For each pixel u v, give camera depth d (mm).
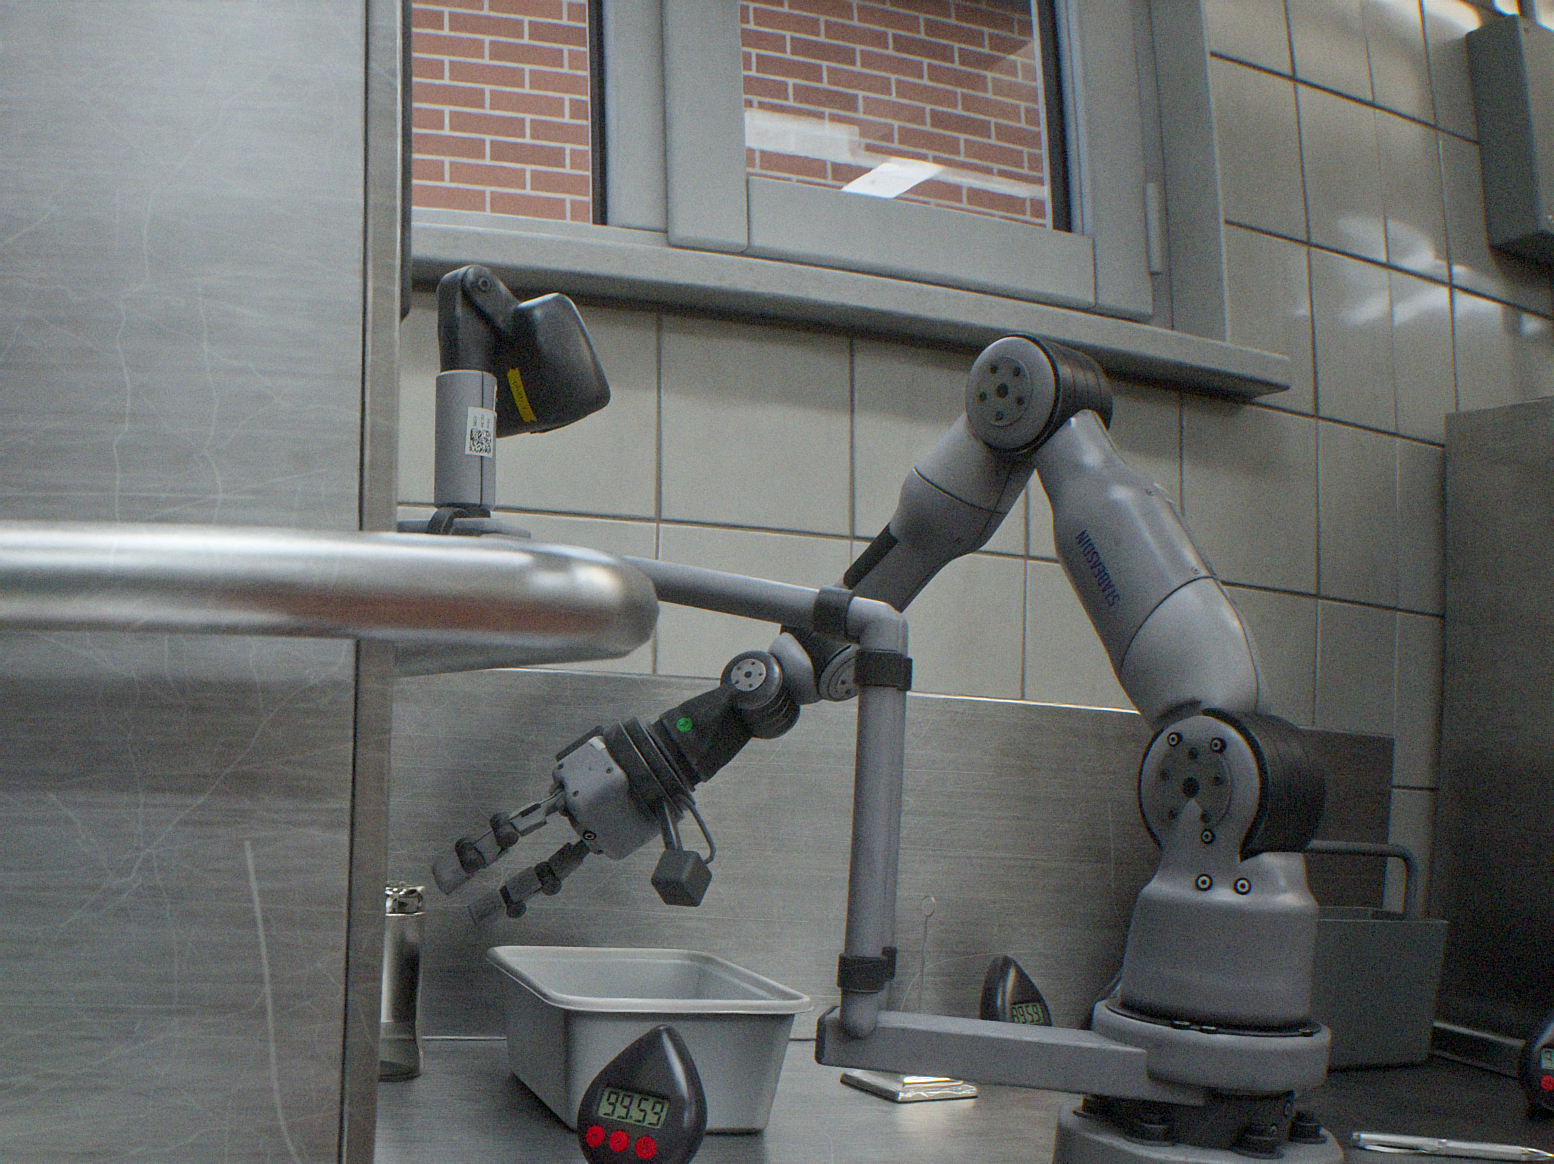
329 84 420
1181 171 1189
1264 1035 656
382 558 375
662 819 940
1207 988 671
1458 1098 977
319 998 454
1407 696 1218
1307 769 666
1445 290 1172
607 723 1142
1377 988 1069
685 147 1163
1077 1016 1203
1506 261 1173
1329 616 1201
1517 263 1174
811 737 1155
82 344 425
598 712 1141
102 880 445
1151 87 1202
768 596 750
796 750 1156
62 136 417
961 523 820
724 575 766
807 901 1172
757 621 1163
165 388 428
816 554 1160
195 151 420
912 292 1089
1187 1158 661
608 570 388
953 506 816
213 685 440
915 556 853
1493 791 1137
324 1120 458
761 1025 883
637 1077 791
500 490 1137
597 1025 880
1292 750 665
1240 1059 656
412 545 378
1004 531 1169
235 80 418
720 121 1162
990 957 1190
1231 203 1147
